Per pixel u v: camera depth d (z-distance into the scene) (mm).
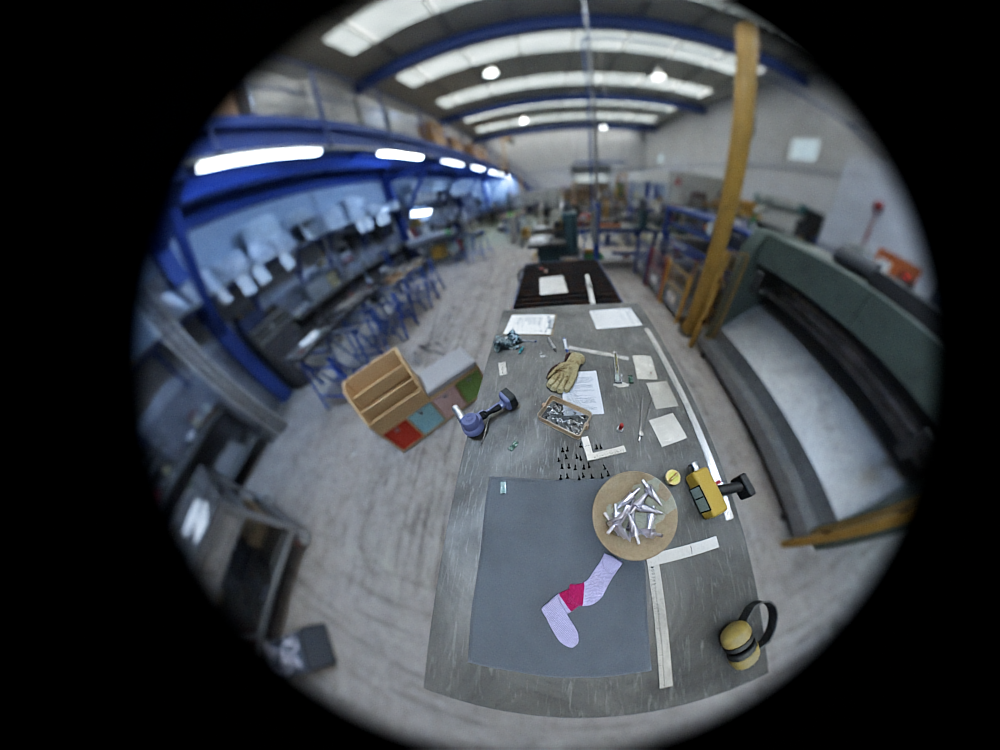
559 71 4059
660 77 2965
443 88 4104
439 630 313
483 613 359
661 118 7750
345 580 823
